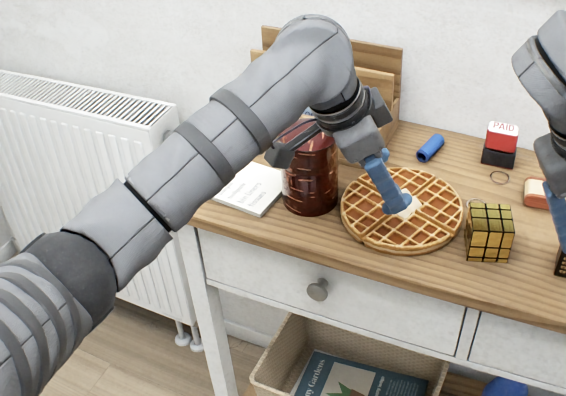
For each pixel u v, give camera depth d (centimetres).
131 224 56.7
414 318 88.7
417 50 101.1
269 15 109.5
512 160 96.8
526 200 90.4
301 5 105.4
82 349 176.4
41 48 141.1
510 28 91.4
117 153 130.5
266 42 109.3
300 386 142.8
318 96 63.7
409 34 100.0
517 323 80.4
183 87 129.1
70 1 127.9
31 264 46.5
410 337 91.7
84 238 56.7
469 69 98.9
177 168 58.6
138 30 124.8
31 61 145.5
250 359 171.8
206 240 98.7
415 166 100.0
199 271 104.1
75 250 54.1
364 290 89.7
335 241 88.1
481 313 82.3
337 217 91.9
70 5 128.6
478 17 92.8
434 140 101.3
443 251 85.4
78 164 139.5
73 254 53.7
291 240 88.8
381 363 147.0
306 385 142.9
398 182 95.3
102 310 55.1
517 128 94.8
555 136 53.9
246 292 102.7
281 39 61.7
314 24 61.0
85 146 134.5
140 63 130.2
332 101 67.6
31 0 132.7
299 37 61.5
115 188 58.5
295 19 65.0
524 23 89.8
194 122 60.6
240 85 61.3
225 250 98.1
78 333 47.1
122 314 186.1
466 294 79.3
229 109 60.0
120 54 131.1
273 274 96.6
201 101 129.4
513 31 91.5
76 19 130.4
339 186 97.2
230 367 125.3
